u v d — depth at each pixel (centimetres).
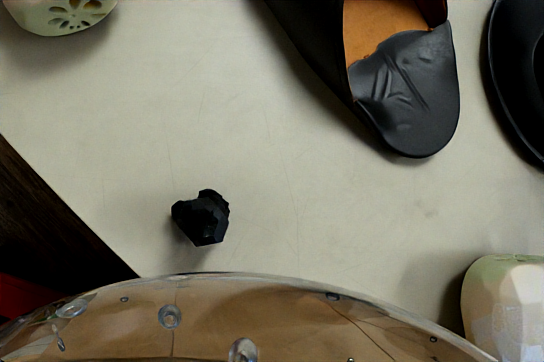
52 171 25.9
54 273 110.3
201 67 27.9
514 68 31.8
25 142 25.7
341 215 28.8
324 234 28.5
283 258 28.0
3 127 25.5
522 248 31.1
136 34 27.4
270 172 28.2
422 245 29.7
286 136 28.6
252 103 28.3
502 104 30.4
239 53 28.4
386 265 29.1
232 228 27.6
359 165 29.3
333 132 29.1
